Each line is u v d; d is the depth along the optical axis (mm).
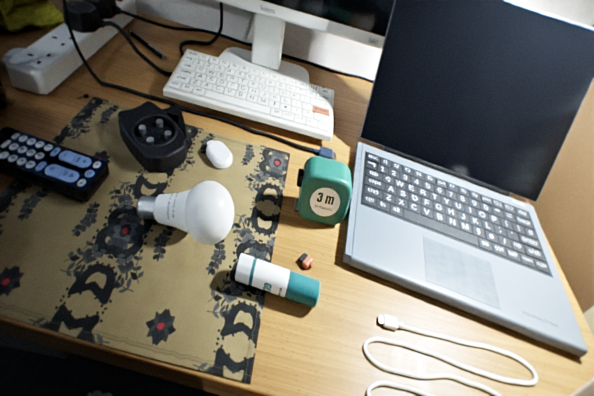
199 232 371
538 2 662
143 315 340
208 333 341
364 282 417
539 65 492
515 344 402
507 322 405
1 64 550
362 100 699
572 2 654
